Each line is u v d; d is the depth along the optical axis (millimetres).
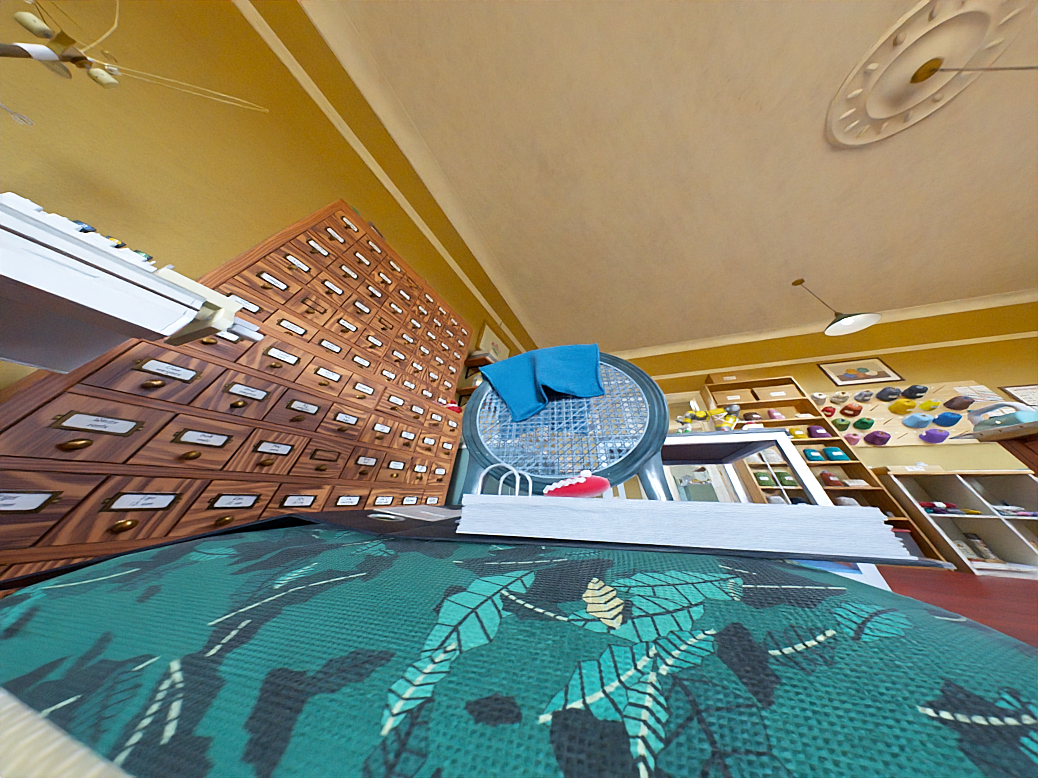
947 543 1734
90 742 63
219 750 58
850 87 1436
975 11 1200
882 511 2089
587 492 370
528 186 1937
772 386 3032
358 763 54
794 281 2704
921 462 2273
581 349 699
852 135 1622
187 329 325
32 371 460
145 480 392
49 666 84
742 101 1502
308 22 1199
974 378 2518
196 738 60
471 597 94
